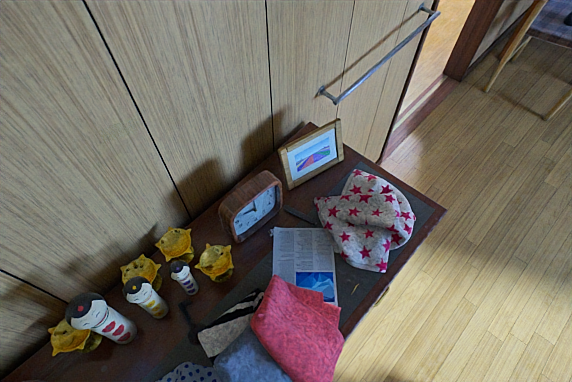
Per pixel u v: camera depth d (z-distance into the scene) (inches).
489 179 85.42
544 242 77.13
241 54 29.59
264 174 32.89
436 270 74.10
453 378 64.05
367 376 64.23
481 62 106.36
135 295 27.03
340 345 30.53
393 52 46.54
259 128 38.08
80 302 24.92
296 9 31.56
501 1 83.82
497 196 83.01
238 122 34.65
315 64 39.16
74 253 28.59
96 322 25.29
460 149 90.09
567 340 67.51
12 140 20.21
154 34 22.74
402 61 58.98
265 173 32.99
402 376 64.21
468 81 102.42
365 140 69.02
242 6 26.78
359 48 44.81
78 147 23.35
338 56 41.98
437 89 100.80
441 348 66.52
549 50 107.99
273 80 35.01
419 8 51.32
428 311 69.91
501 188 84.10
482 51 102.80
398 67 59.21
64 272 29.02
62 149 22.62
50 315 30.84
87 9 19.29
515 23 111.58
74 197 25.42
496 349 66.46
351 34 41.31
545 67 104.50
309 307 31.52
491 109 96.83
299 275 34.15
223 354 28.65
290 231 36.54
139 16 21.37
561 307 70.37
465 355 65.92
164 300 32.40
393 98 66.83
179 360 30.52
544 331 68.14
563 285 72.51
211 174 36.33
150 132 27.11
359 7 39.24
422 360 65.51
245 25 28.09
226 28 26.83
